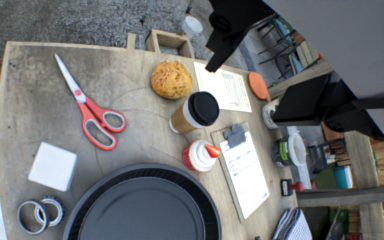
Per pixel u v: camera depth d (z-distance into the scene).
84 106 0.275
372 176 0.478
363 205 0.498
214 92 0.493
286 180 0.555
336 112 0.065
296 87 0.104
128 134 0.321
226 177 0.426
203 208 0.355
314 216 2.362
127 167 0.272
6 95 0.206
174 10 1.732
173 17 1.680
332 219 2.905
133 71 0.364
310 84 0.091
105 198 0.262
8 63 0.215
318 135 3.430
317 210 2.482
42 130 0.232
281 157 0.548
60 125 0.252
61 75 0.271
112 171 0.284
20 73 0.226
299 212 0.493
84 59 0.304
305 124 0.085
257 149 0.541
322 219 2.552
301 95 0.094
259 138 0.565
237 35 0.070
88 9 1.132
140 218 0.284
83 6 1.111
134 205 0.285
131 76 0.358
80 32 1.055
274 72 2.790
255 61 2.459
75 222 0.207
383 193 0.408
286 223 0.483
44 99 0.244
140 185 0.304
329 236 2.040
